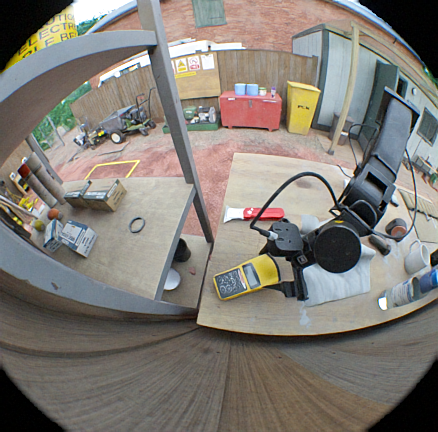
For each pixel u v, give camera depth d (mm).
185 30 2860
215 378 99
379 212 141
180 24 2588
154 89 2504
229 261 394
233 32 2857
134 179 524
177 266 761
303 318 290
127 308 202
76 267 345
